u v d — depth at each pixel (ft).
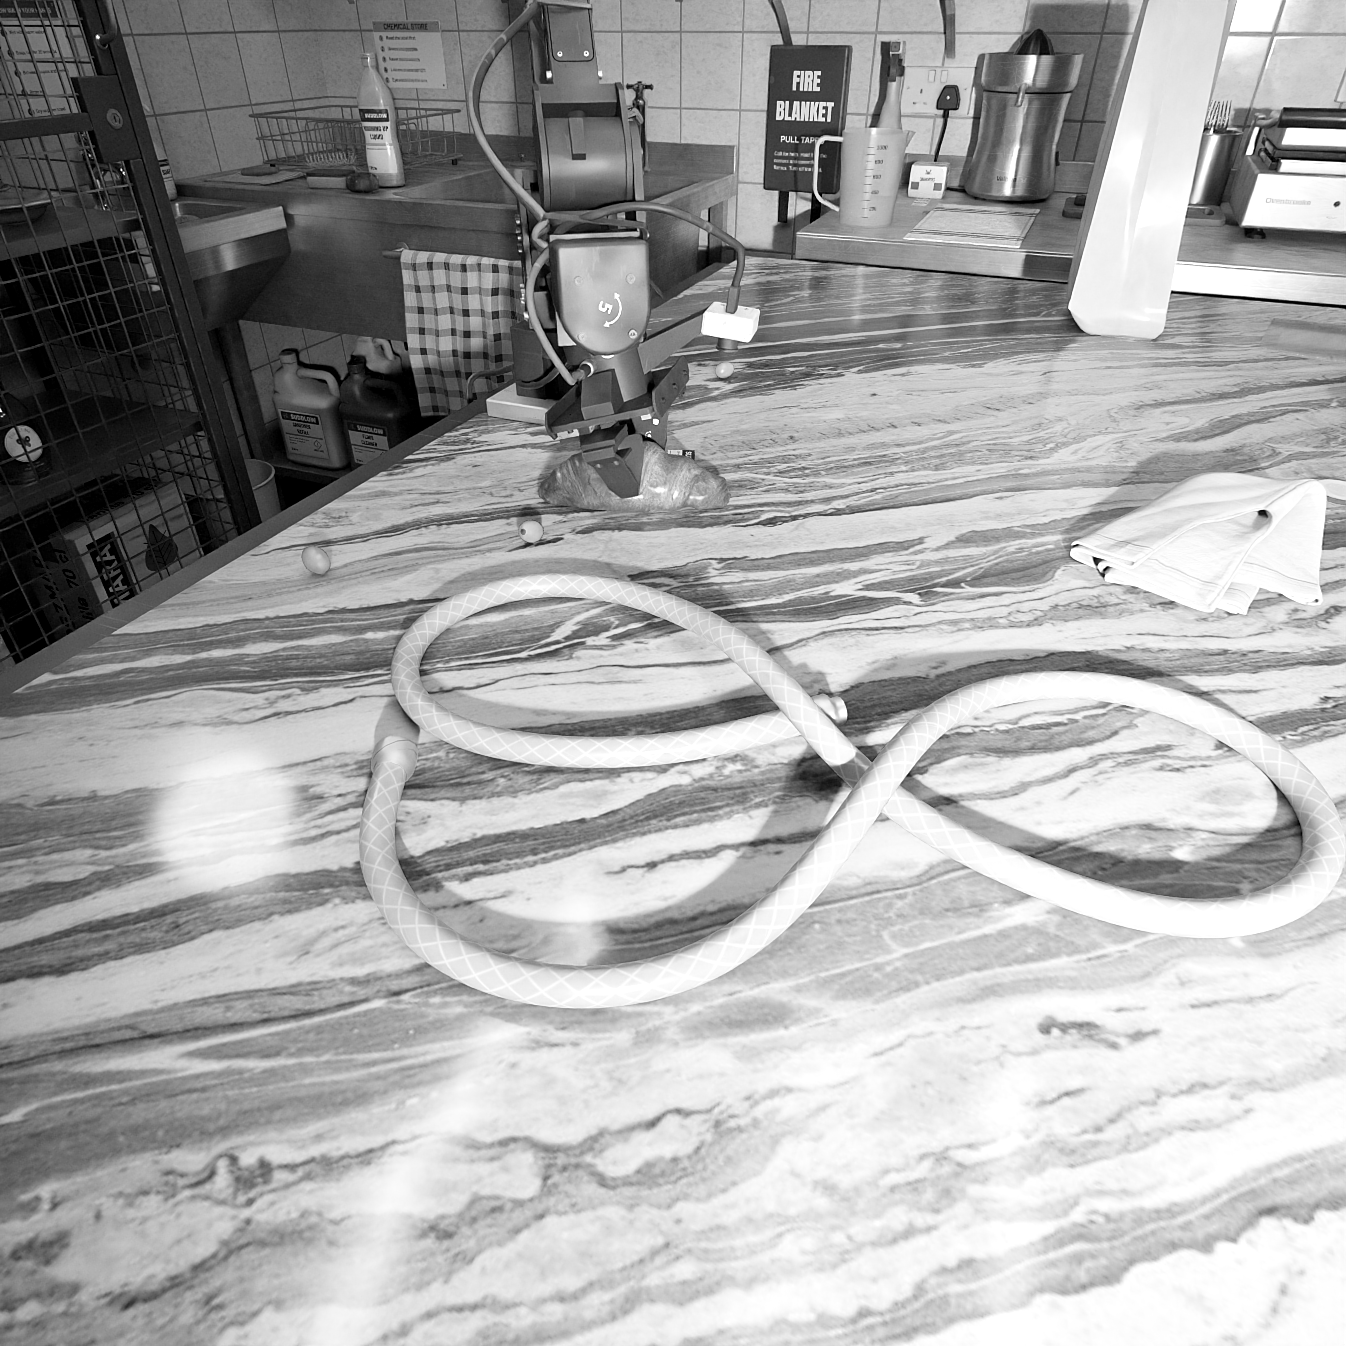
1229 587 2.052
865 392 3.206
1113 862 1.438
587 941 1.319
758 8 6.711
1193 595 2.023
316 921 1.349
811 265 4.801
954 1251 0.988
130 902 1.379
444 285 6.377
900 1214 1.019
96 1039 1.195
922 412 3.045
